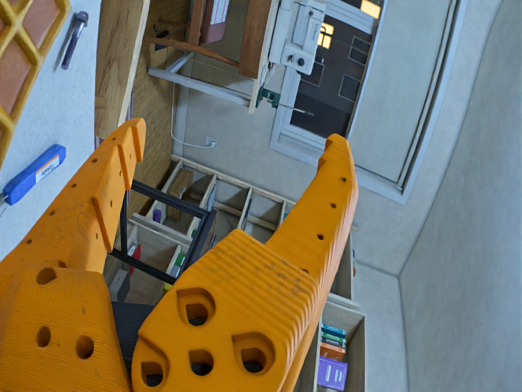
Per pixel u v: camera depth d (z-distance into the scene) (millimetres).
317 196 84
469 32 2047
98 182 85
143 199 2679
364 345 2149
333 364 2084
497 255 1575
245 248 57
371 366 2417
